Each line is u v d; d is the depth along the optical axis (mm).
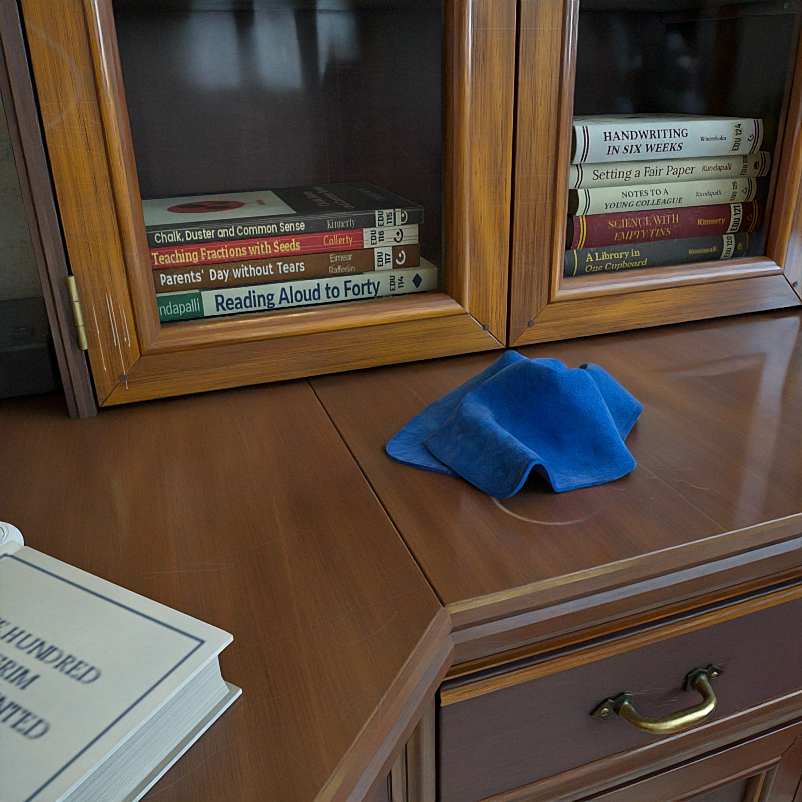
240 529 375
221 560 351
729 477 410
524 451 386
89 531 376
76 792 216
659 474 415
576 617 339
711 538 359
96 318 484
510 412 438
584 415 412
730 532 362
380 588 329
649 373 553
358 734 256
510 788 431
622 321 625
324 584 333
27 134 428
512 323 590
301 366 545
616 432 413
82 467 439
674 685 445
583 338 629
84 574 296
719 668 451
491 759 415
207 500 402
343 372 570
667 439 454
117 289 481
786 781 543
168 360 510
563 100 530
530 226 562
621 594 345
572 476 410
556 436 421
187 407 516
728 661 455
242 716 264
